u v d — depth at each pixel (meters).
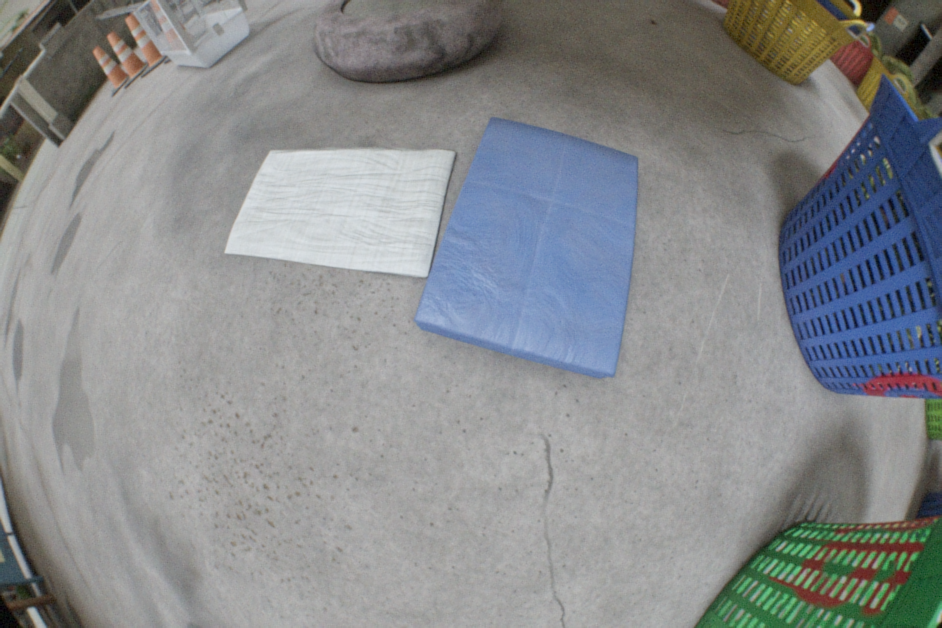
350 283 0.525
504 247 0.478
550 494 0.425
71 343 0.472
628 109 0.656
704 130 0.650
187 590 0.308
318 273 0.531
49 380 0.419
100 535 0.289
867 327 0.274
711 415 0.452
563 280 0.462
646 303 0.513
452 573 0.385
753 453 0.423
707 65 0.768
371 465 0.439
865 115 0.948
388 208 0.565
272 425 0.451
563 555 0.392
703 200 0.580
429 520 0.414
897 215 0.189
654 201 0.575
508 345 0.437
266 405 0.461
